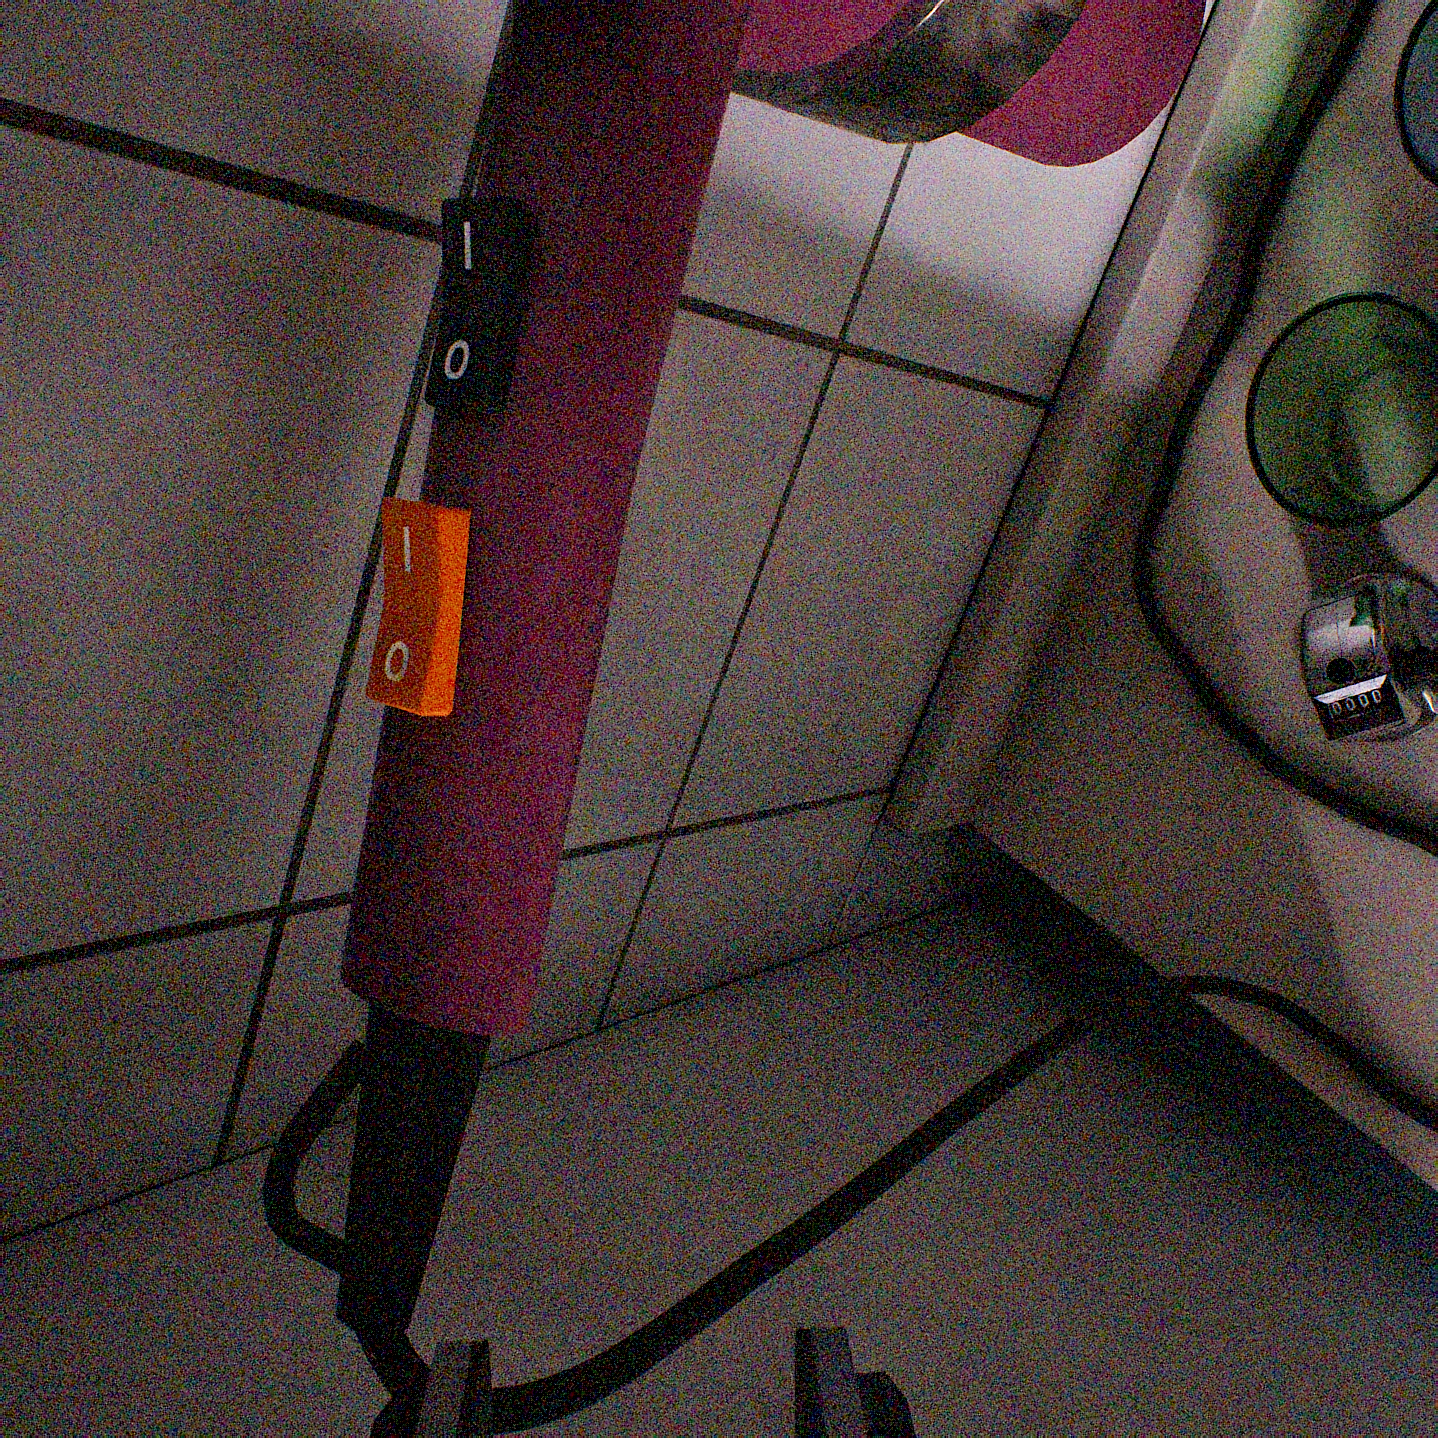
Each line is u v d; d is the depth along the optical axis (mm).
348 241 269
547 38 182
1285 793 523
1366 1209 600
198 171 242
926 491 482
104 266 236
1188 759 546
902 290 415
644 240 180
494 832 180
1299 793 519
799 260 373
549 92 180
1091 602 569
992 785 603
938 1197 482
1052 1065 594
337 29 248
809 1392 169
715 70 184
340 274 271
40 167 222
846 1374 172
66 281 233
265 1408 313
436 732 181
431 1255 369
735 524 407
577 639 182
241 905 329
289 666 307
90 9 216
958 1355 419
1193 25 284
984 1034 592
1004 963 658
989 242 438
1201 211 502
